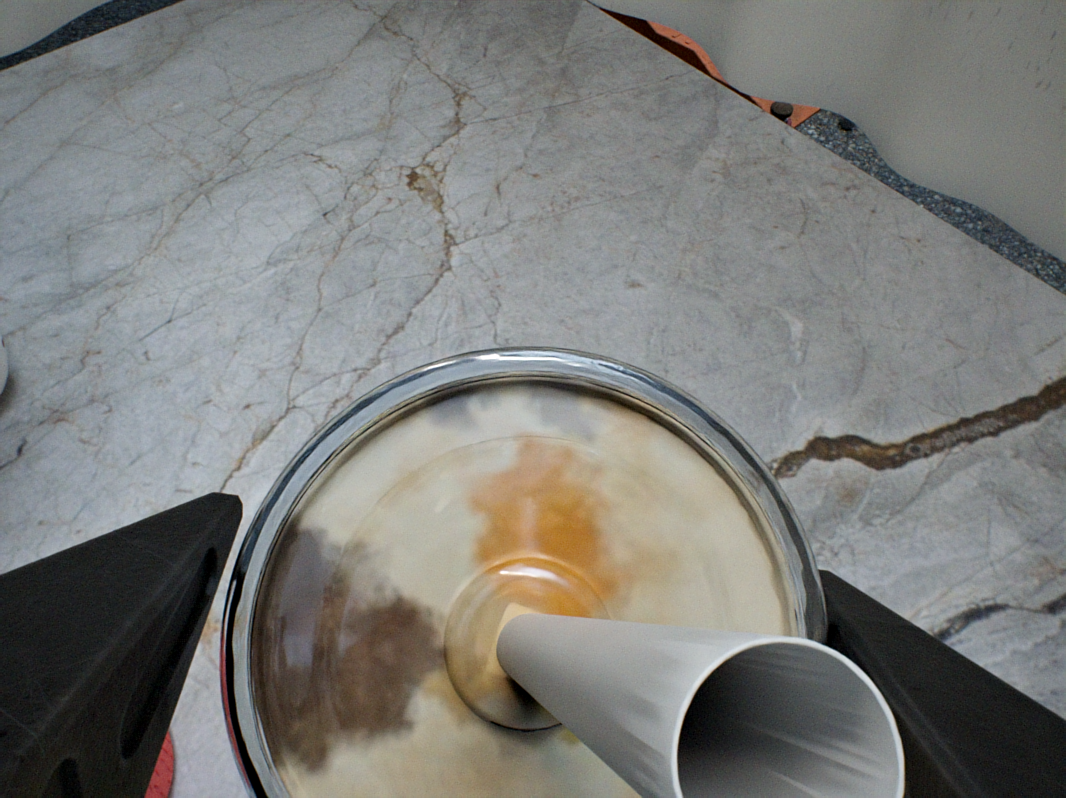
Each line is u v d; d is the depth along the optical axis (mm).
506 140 505
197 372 405
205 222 465
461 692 94
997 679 90
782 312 425
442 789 95
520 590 96
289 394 398
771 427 386
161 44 564
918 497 364
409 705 96
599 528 99
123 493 368
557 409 99
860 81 494
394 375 404
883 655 91
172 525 96
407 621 97
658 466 99
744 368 405
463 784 95
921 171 474
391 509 98
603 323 422
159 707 84
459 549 98
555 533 98
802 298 431
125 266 446
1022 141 431
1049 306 427
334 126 513
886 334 417
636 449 99
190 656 93
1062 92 404
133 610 78
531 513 98
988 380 400
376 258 449
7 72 547
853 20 473
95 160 496
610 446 99
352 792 94
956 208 1690
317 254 451
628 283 437
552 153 498
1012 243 1633
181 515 99
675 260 447
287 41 566
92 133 510
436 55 555
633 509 99
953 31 418
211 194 478
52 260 449
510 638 82
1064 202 428
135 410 393
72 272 444
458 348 413
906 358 408
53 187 483
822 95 514
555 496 99
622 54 555
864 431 384
